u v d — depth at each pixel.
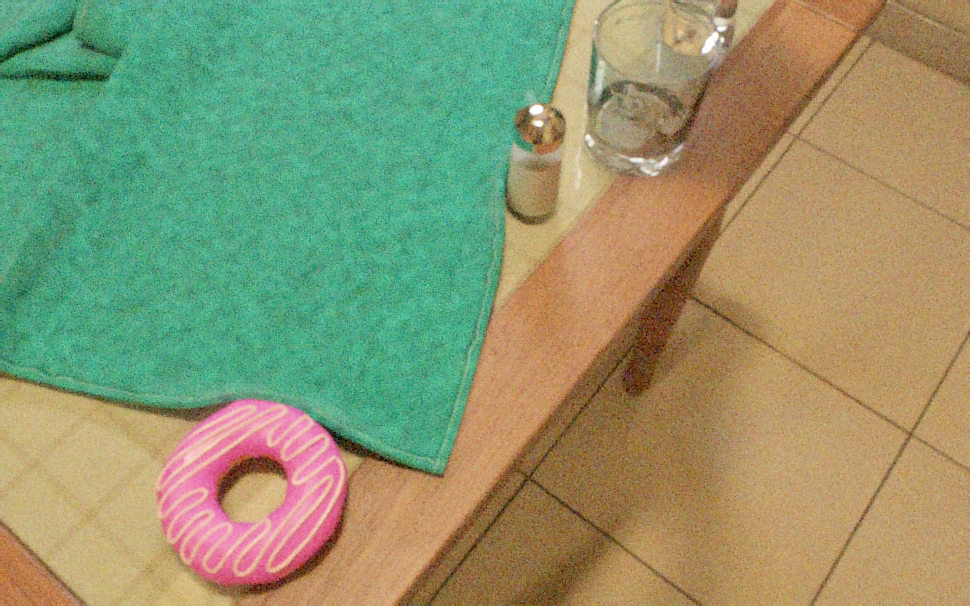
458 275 0.597
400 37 0.708
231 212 0.622
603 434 1.342
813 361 1.403
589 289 0.596
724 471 1.313
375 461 0.535
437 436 0.538
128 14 0.670
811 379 1.388
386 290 0.591
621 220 0.624
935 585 1.230
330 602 0.494
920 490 1.298
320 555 0.507
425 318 0.580
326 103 0.673
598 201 0.632
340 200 0.628
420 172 0.640
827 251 1.507
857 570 1.240
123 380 0.557
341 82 0.683
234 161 0.645
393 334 0.574
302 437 0.506
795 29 0.717
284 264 0.601
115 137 0.632
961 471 1.312
